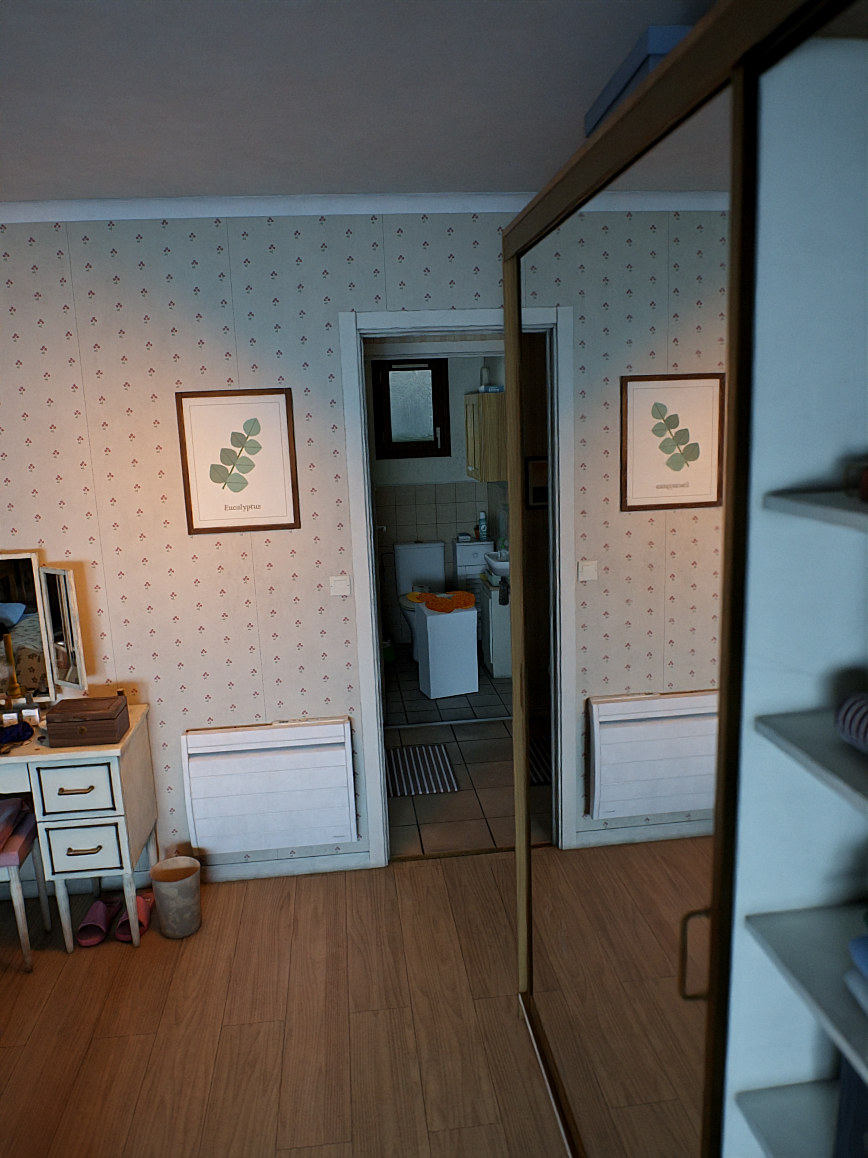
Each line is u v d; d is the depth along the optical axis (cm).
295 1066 234.9
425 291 299.0
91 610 306.9
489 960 277.9
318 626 317.5
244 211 286.1
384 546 645.9
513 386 214.7
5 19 149.1
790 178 98.0
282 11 152.0
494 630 561.1
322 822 321.1
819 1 77.5
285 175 259.2
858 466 98.4
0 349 286.7
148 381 294.2
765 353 101.6
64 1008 261.2
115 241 284.4
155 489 301.4
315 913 308.1
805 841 115.2
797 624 108.9
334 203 288.0
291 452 302.7
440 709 513.2
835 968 104.5
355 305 297.2
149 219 284.3
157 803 323.5
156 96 189.9
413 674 583.1
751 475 104.4
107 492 299.7
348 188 277.7
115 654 310.9
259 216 288.0
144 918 300.8
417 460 636.1
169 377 294.7
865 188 99.2
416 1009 256.1
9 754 270.3
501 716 497.8
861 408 104.3
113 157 233.0
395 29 161.4
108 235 283.7
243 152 234.3
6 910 315.8
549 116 214.7
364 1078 229.8
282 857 333.5
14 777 271.0
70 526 300.4
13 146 218.9
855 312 101.9
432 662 526.5
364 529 311.4
